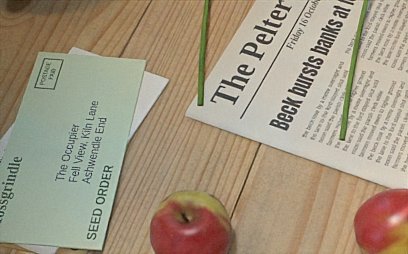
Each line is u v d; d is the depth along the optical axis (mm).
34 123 734
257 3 831
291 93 764
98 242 666
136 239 676
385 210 619
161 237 622
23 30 809
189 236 613
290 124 742
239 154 728
